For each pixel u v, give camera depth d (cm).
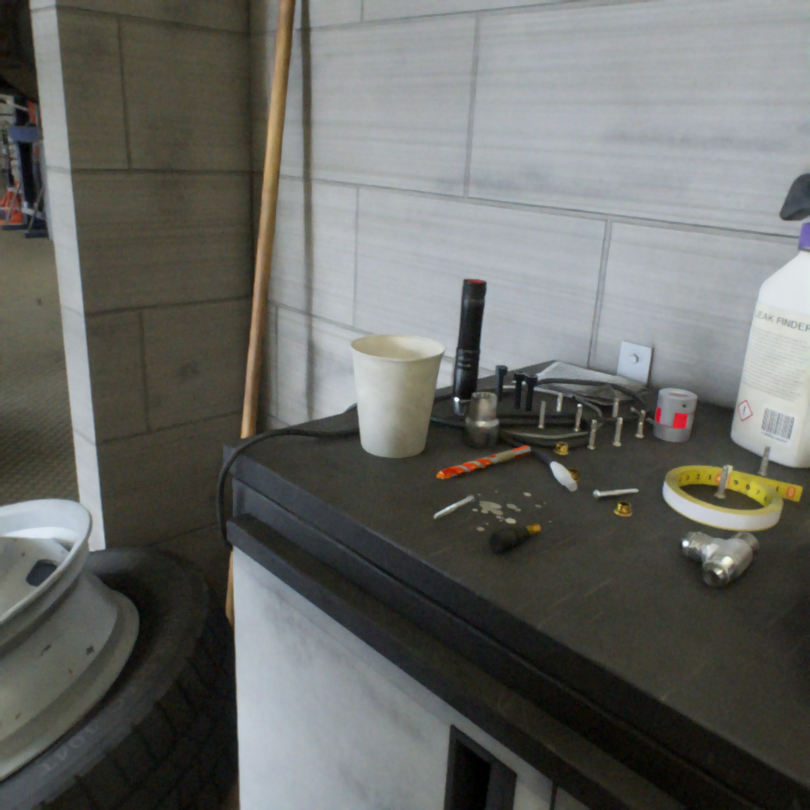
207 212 135.0
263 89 131.5
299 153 127.6
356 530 54.3
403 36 105.9
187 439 144.6
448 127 103.2
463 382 73.9
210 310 140.6
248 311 146.2
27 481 218.8
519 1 91.4
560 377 88.1
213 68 128.7
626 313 89.0
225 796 95.0
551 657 43.0
